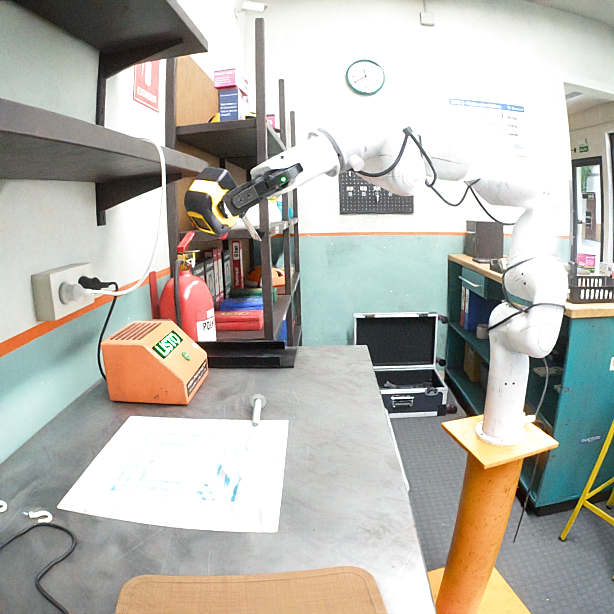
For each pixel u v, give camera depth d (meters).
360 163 0.605
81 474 0.545
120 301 1.062
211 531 0.450
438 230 2.973
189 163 0.862
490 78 2.705
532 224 0.835
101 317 0.957
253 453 0.625
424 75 2.738
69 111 0.759
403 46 2.697
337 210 2.980
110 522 0.449
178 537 0.436
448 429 1.019
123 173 0.784
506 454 0.874
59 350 0.770
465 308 2.833
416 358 2.987
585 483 1.486
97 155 0.523
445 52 2.686
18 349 0.635
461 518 1.005
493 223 2.631
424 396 2.604
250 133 1.460
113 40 0.773
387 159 0.637
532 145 2.793
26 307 0.664
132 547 0.410
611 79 2.595
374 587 0.355
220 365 0.985
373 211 2.952
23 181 0.635
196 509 0.489
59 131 0.386
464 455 2.147
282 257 3.066
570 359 1.375
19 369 0.634
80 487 0.512
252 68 2.787
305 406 0.784
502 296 2.261
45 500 0.471
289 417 0.742
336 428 0.697
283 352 1.068
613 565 1.128
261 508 0.495
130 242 1.122
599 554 1.216
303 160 0.570
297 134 2.881
